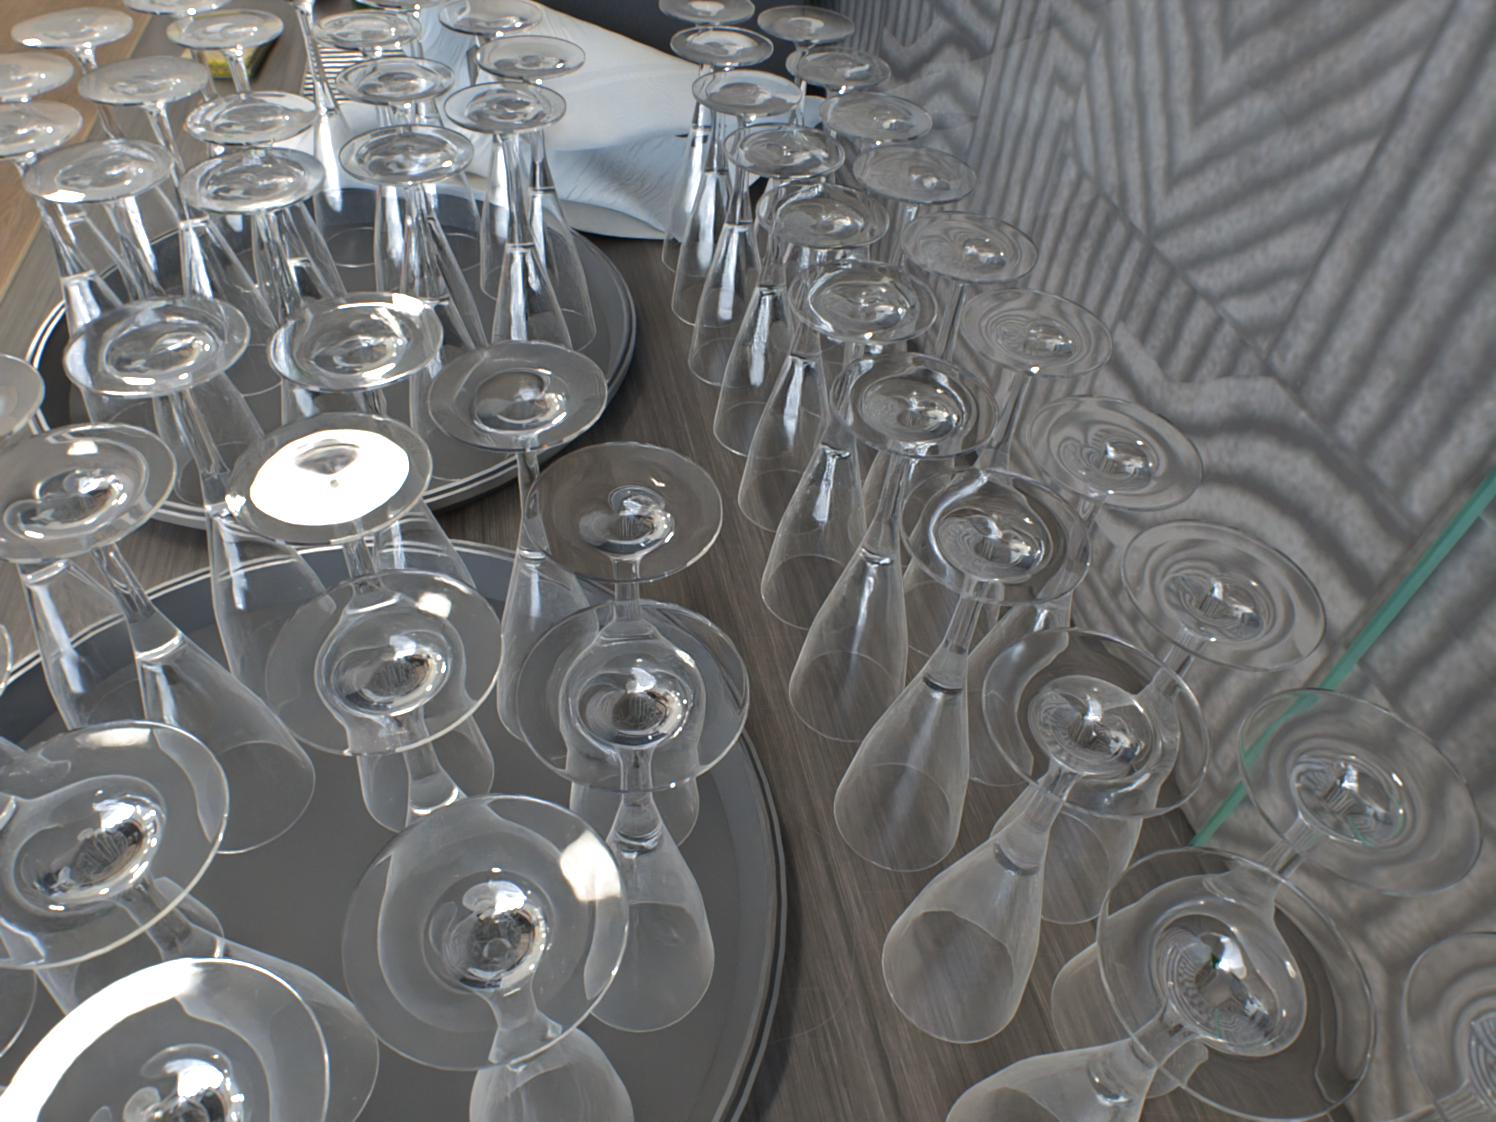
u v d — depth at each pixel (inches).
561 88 26.35
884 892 16.22
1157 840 17.16
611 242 29.92
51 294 26.45
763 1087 14.09
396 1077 13.72
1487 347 10.92
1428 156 11.34
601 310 27.03
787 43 29.59
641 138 27.15
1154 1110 14.16
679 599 20.32
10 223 95.09
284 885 15.50
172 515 19.75
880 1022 14.80
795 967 15.30
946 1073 14.36
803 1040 14.57
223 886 15.43
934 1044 14.63
